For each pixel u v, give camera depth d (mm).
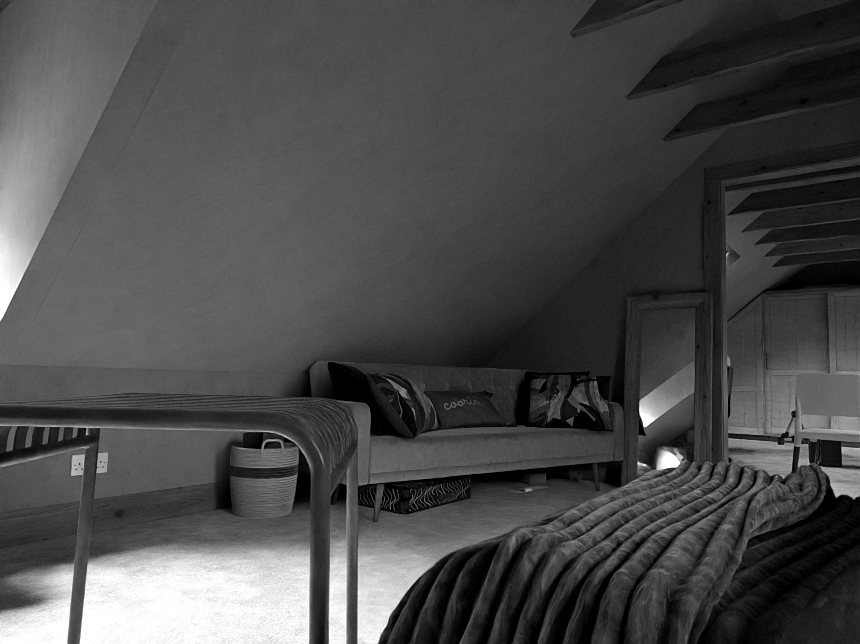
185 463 2887
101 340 2464
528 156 2995
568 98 2807
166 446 2813
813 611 624
